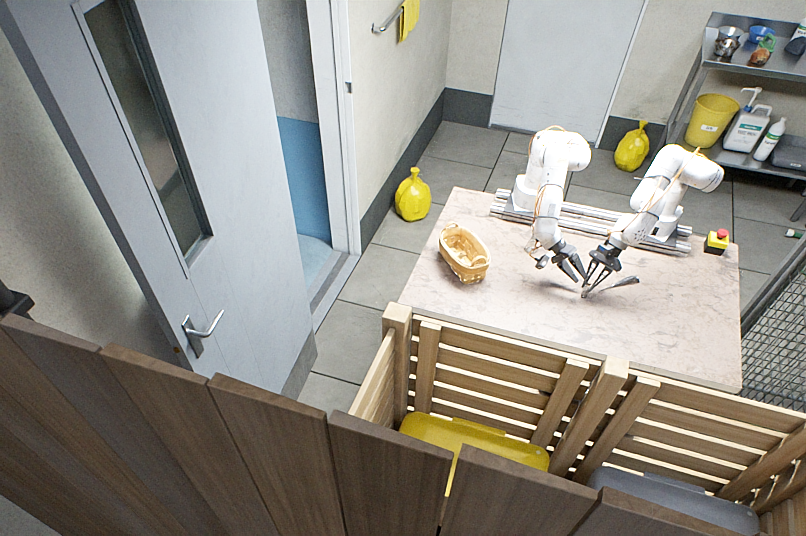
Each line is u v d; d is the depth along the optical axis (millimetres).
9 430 756
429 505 476
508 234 2062
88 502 993
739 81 3473
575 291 1884
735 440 1418
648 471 1663
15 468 962
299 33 2508
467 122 4278
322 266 3303
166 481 699
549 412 1556
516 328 1780
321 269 3287
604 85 3758
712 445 1465
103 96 1072
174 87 1271
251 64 1574
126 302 1499
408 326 1462
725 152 3528
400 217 3591
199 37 1317
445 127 4261
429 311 1827
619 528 394
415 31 3115
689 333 1775
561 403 1504
